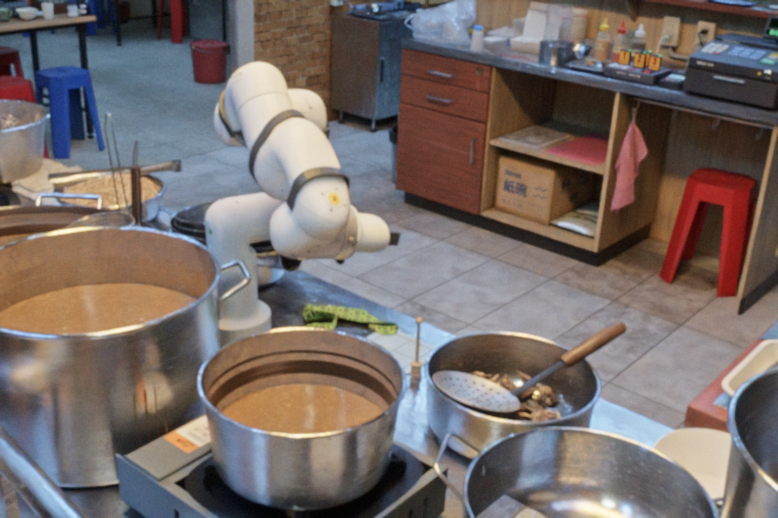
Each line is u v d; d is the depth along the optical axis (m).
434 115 4.311
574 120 4.476
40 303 1.415
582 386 1.420
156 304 1.429
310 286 1.843
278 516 1.086
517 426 1.251
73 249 1.450
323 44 5.823
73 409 1.173
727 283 3.788
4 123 2.502
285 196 1.245
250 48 5.408
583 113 4.432
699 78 3.424
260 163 1.220
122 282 1.494
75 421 1.181
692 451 1.277
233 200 1.473
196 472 1.137
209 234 1.472
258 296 1.792
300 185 1.150
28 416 1.182
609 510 1.216
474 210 4.316
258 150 1.222
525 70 3.907
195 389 1.275
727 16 3.837
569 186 4.223
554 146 4.127
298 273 1.898
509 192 4.266
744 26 3.802
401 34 5.736
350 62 5.788
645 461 1.183
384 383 1.169
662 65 3.986
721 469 1.267
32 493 0.983
